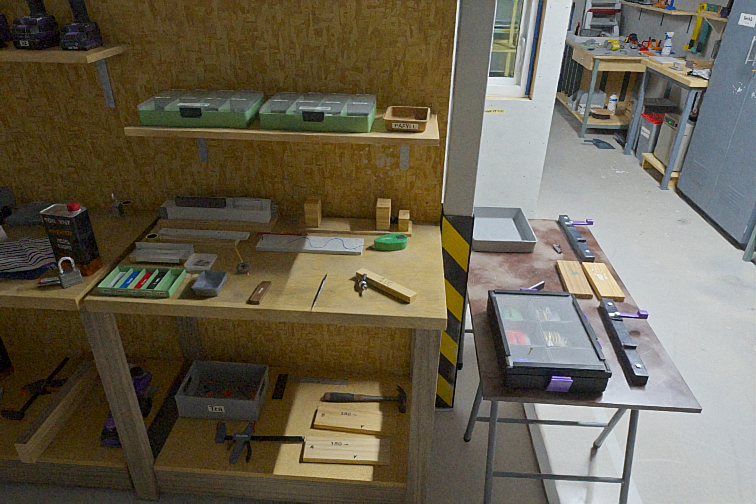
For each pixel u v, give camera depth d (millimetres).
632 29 6653
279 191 1870
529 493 1927
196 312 1425
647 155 4889
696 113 4522
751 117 3471
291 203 1890
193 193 1898
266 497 1861
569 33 6414
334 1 1562
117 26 1640
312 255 1656
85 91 1746
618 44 5599
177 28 1630
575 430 2188
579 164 5036
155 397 2102
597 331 1761
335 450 1862
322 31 1605
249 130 1480
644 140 5039
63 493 1903
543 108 3445
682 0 5435
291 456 1862
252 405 1944
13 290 1464
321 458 1832
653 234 3766
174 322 2190
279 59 1653
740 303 3018
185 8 1601
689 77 4176
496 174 3683
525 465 2033
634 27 6595
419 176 1806
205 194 1897
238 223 1800
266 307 1409
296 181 1847
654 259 3450
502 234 2366
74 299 1433
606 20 7165
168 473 1836
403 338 2145
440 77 1645
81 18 1549
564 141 5668
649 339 1727
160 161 1847
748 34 3542
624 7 6941
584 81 6370
